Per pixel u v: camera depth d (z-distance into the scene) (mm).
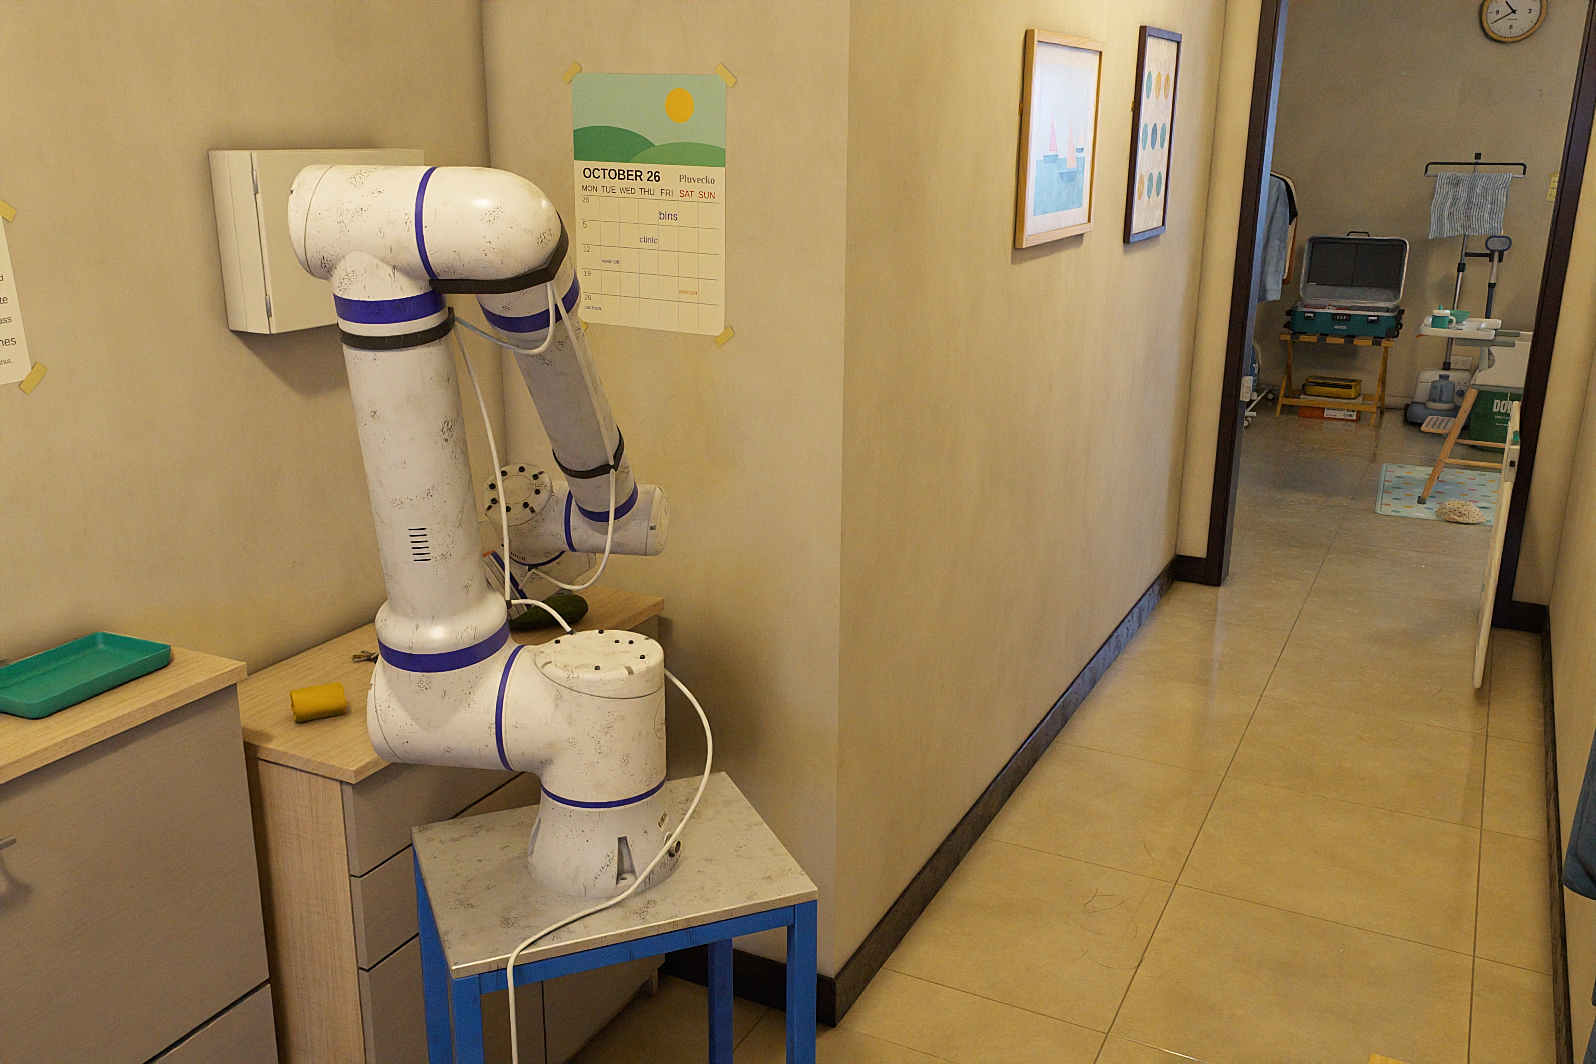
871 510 2468
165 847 1724
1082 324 3571
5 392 1737
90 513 1864
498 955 1582
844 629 2430
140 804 1682
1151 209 4029
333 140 2154
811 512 2375
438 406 1541
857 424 2361
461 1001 1575
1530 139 7712
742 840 1835
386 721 1695
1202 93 4492
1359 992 2752
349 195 1430
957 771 3128
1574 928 2655
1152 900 3063
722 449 2423
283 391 2130
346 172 1448
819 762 2499
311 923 1949
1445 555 5527
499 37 2413
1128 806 3481
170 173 1904
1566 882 1715
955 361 2755
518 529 1908
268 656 2175
